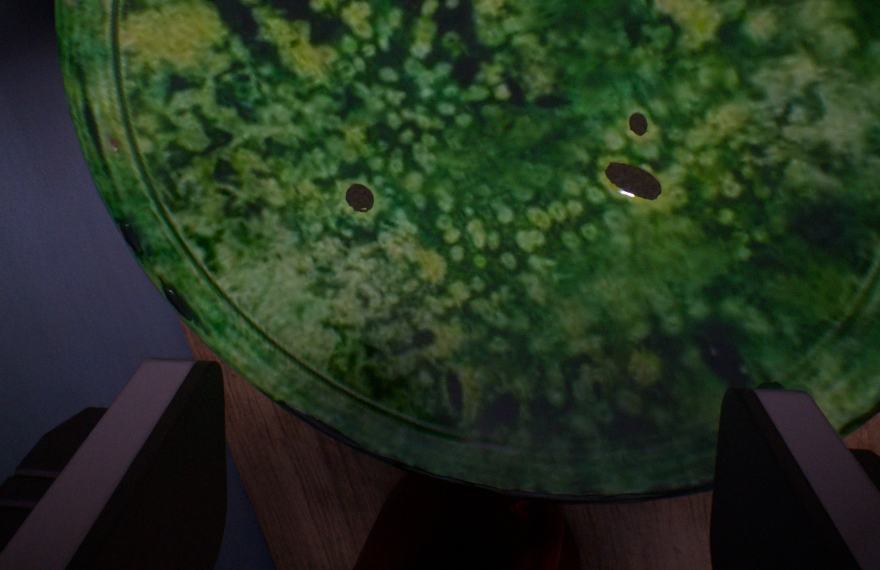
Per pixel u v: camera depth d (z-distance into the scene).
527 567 0.263
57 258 0.303
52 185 0.303
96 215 0.321
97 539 0.062
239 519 0.386
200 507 0.085
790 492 0.069
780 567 0.071
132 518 0.067
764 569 0.075
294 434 0.357
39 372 0.293
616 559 0.324
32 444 0.288
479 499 0.311
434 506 0.311
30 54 0.299
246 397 0.357
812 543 0.065
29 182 0.294
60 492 0.067
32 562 0.060
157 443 0.073
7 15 0.291
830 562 0.062
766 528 0.074
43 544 0.061
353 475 0.355
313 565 0.390
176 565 0.078
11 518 0.070
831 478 0.070
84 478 0.069
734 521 0.083
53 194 0.303
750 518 0.078
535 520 0.277
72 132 0.313
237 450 0.374
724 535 0.086
